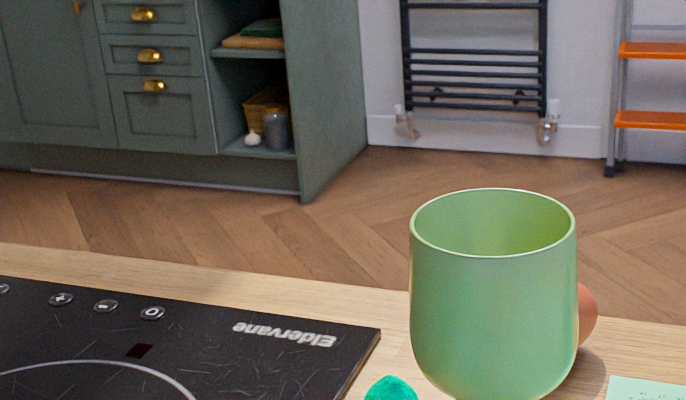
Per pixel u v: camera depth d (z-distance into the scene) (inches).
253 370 22.13
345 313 24.76
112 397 21.53
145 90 123.77
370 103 138.54
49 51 127.56
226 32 122.75
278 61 138.37
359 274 101.83
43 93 131.03
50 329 24.70
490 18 126.42
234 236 113.56
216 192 127.41
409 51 128.31
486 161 130.55
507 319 15.63
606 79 123.88
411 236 16.48
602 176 122.33
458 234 18.32
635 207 112.56
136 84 123.92
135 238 115.23
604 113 125.86
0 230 120.81
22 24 127.41
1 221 123.61
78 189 132.48
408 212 116.28
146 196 127.99
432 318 16.28
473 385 16.26
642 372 21.25
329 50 123.89
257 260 106.94
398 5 130.61
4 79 132.28
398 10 130.91
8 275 27.98
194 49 118.24
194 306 25.27
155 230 117.04
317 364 22.16
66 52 126.53
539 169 126.28
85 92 128.12
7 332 24.72
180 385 21.78
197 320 24.55
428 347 16.61
